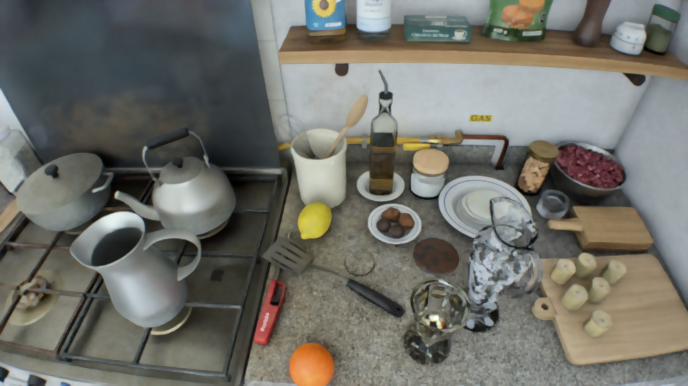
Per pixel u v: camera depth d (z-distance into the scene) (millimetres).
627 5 665
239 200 951
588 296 663
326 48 662
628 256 735
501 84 830
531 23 635
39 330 692
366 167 1005
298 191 945
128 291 580
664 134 741
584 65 632
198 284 771
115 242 616
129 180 1026
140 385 610
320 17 638
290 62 672
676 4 637
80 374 621
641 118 819
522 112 880
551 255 770
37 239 877
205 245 847
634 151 850
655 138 772
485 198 845
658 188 765
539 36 667
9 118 968
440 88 850
